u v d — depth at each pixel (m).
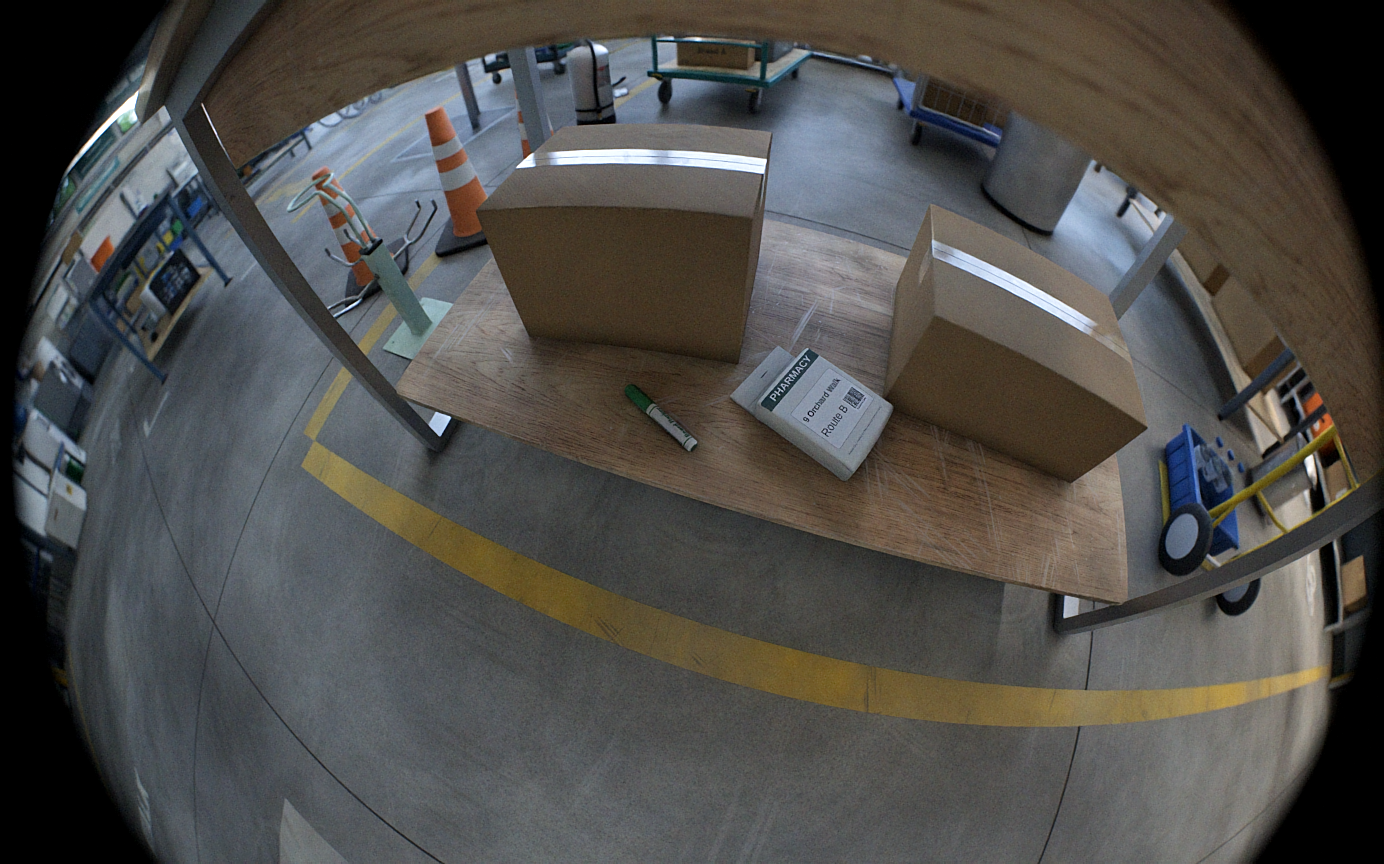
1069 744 0.488
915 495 0.546
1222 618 0.516
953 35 0.081
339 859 0.341
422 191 1.385
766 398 0.565
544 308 0.606
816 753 0.551
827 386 0.575
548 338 0.673
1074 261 1.207
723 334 0.590
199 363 1.017
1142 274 0.503
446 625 0.637
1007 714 0.546
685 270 0.498
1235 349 0.826
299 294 0.374
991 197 1.320
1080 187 1.708
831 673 0.614
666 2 0.101
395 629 0.623
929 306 0.462
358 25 0.096
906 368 0.527
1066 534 0.507
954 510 0.534
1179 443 0.719
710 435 0.589
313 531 0.700
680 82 1.905
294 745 0.457
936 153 1.539
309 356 0.954
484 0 0.099
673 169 0.470
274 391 0.896
